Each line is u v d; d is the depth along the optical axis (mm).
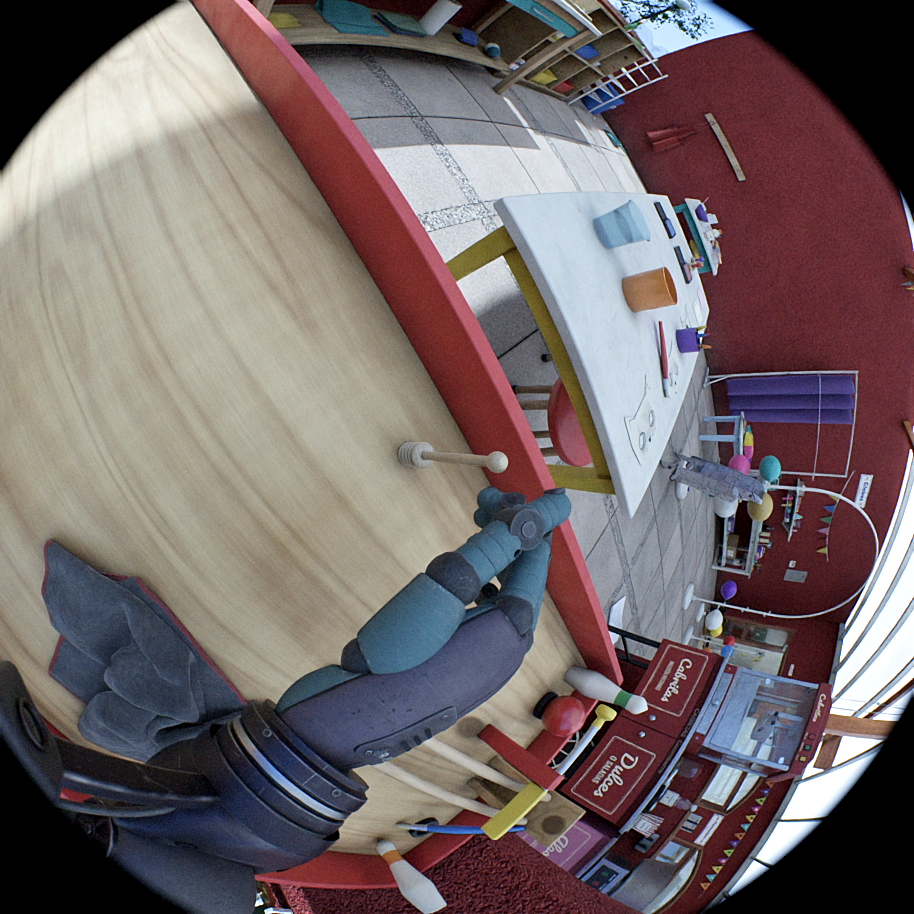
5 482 82
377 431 257
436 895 146
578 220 463
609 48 790
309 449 227
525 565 132
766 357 2507
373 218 197
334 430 237
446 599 107
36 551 98
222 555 191
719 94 964
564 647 432
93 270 116
